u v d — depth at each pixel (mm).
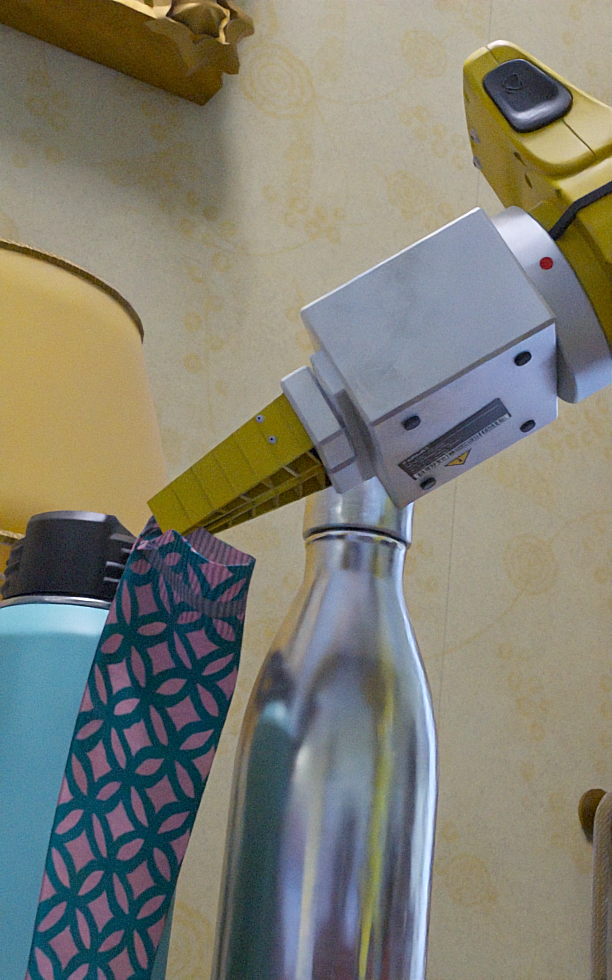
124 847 530
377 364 516
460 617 1176
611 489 1285
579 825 1187
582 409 1289
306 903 564
